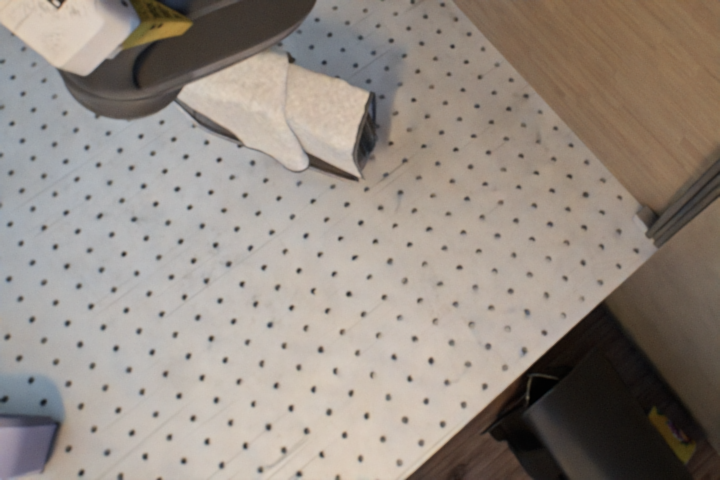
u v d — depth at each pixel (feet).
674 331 3.785
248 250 2.441
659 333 4.058
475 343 2.323
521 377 4.751
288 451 2.201
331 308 2.361
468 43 2.738
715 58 1.564
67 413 2.236
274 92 2.083
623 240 2.454
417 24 2.768
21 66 2.684
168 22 1.431
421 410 2.247
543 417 3.297
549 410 3.309
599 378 3.534
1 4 1.166
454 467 4.548
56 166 2.538
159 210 2.482
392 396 2.262
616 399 3.488
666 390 4.730
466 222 2.472
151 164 2.544
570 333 4.859
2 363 2.290
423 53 2.720
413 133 2.596
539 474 3.691
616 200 2.507
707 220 2.601
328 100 2.097
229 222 2.467
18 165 2.539
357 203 2.495
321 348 2.352
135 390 2.262
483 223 2.472
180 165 2.543
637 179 2.378
